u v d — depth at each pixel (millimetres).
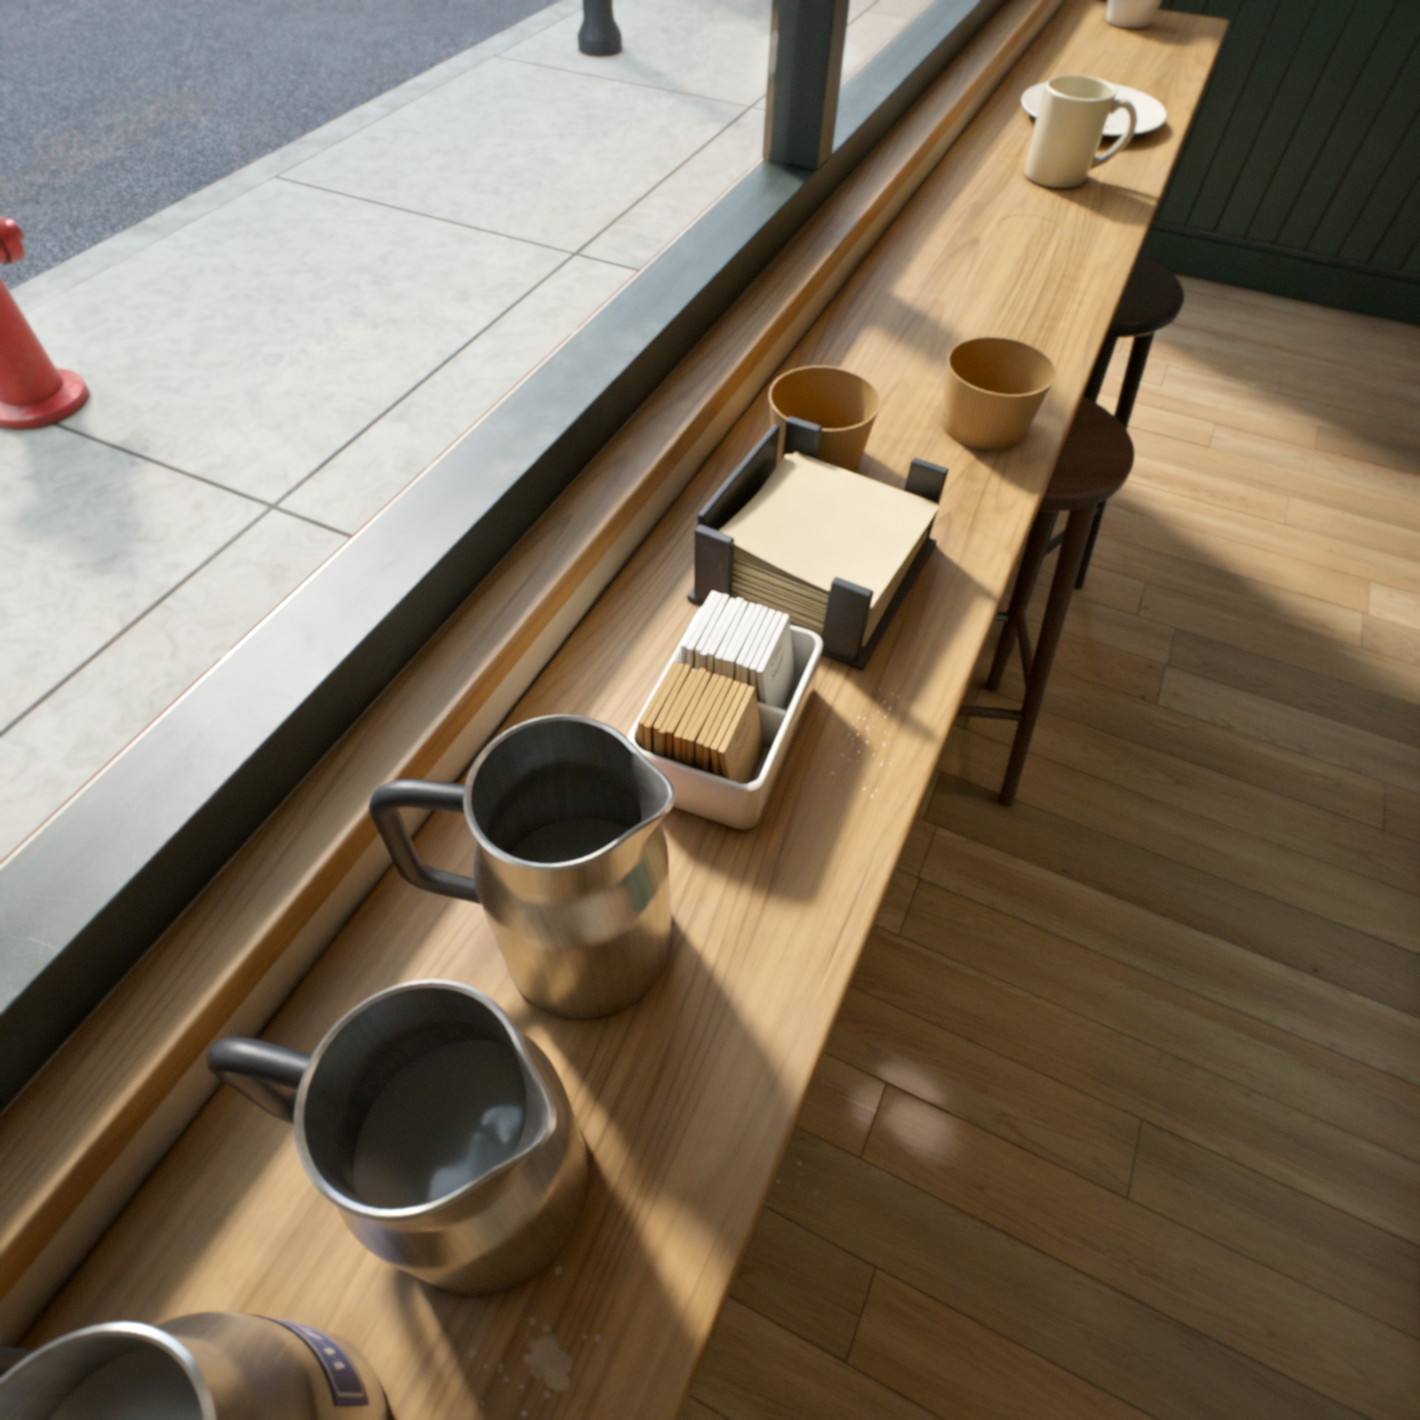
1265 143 2762
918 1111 1437
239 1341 296
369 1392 358
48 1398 272
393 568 543
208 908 454
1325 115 2655
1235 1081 1471
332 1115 321
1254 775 1838
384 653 529
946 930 1626
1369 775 1841
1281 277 2977
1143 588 2164
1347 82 2583
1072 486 1235
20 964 391
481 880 403
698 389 736
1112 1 1443
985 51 1234
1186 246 3034
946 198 1072
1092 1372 1234
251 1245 409
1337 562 2228
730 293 805
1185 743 1885
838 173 952
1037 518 1528
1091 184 1100
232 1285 400
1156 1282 1299
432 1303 397
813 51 818
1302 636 2074
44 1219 376
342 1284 401
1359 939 1623
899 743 585
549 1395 378
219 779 450
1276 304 2985
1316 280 2941
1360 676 2003
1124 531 2289
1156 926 1634
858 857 534
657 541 700
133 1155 416
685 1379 382
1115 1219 1348
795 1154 1397
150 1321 392
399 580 536
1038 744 1880
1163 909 1655
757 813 529
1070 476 1249
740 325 797
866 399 742
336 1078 323
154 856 424
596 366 677
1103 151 1160
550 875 358
